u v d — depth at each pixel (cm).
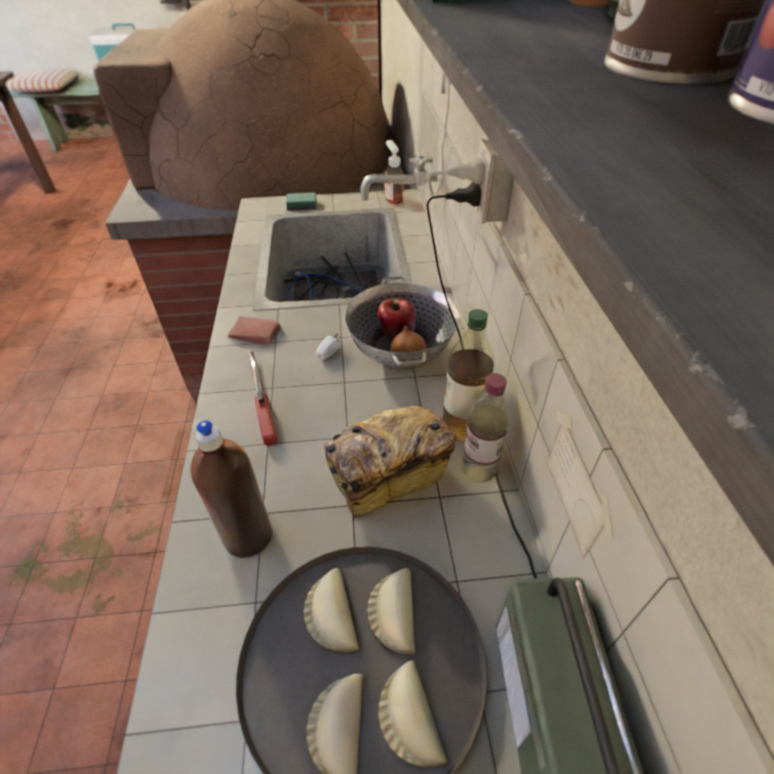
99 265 307.4
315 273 164.4
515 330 84.0
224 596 76.4
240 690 66.9
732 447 11.5
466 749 61.8
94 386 234.4
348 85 184.6
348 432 81.4
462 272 118.2
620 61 30.1
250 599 76.1
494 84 29.1
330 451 80.2
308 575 78.2
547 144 22.7
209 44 170.1
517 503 87.2
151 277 200.5
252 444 96.8
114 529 182.9
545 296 73.4
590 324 60.5
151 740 63.8
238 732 64.3
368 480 77.5
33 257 314.6
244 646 70.3
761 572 37.3
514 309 83.7
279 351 115.6
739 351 12.8
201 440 64.0
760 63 24.1
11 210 359.4
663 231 17.1
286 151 177.0
